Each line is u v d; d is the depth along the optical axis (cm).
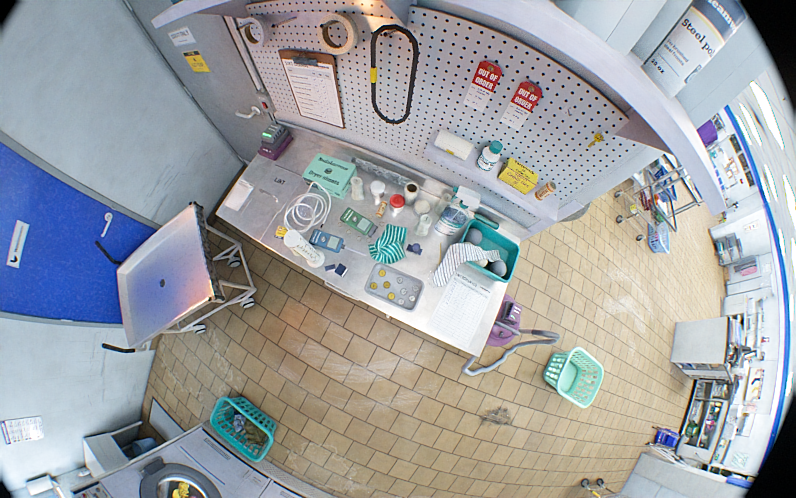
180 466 71.8
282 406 146.9
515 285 172.5
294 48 50.4
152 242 102.8
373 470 133.1
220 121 123.4
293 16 38.7
